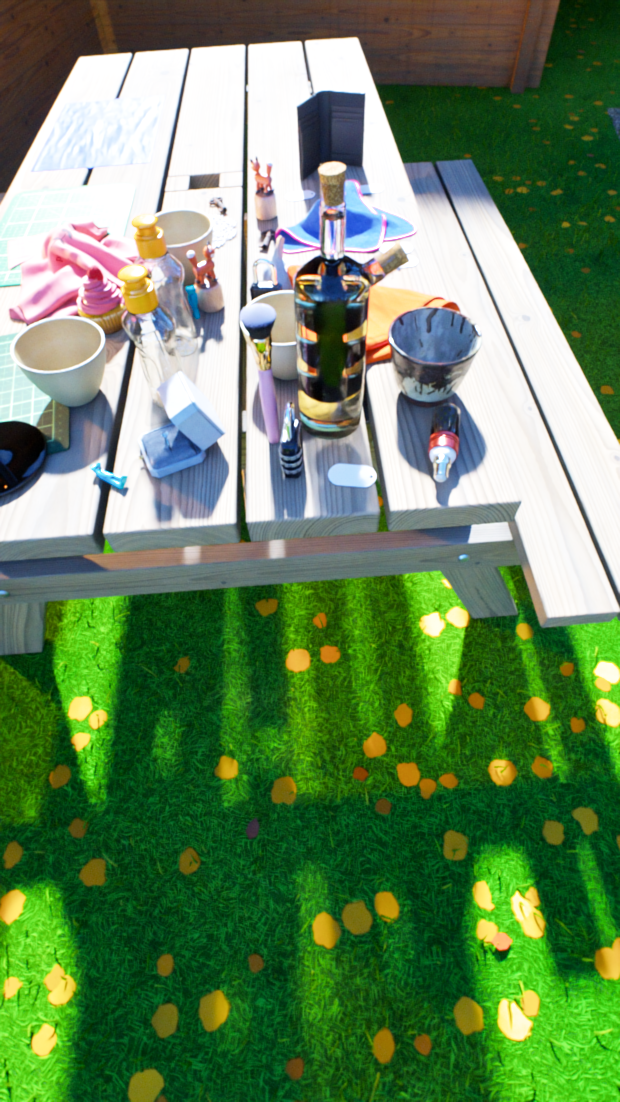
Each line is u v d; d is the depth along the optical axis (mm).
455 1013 891
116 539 549
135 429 618
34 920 978
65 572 911
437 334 617
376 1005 900
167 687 1210
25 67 2506
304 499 556
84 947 955
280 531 559
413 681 1201
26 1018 902
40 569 916
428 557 947
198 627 1288
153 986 922
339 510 547
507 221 2252
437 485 560
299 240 816
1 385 663
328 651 1246
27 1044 884
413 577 1343
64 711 1187
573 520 892
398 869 1007
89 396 628
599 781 1077
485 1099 832
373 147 1002
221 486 569
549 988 904
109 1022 897
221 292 721
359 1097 838
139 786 1099
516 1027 879
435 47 2964
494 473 566
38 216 895
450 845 1025
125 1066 866
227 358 681
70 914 982
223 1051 874
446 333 612
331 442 598
